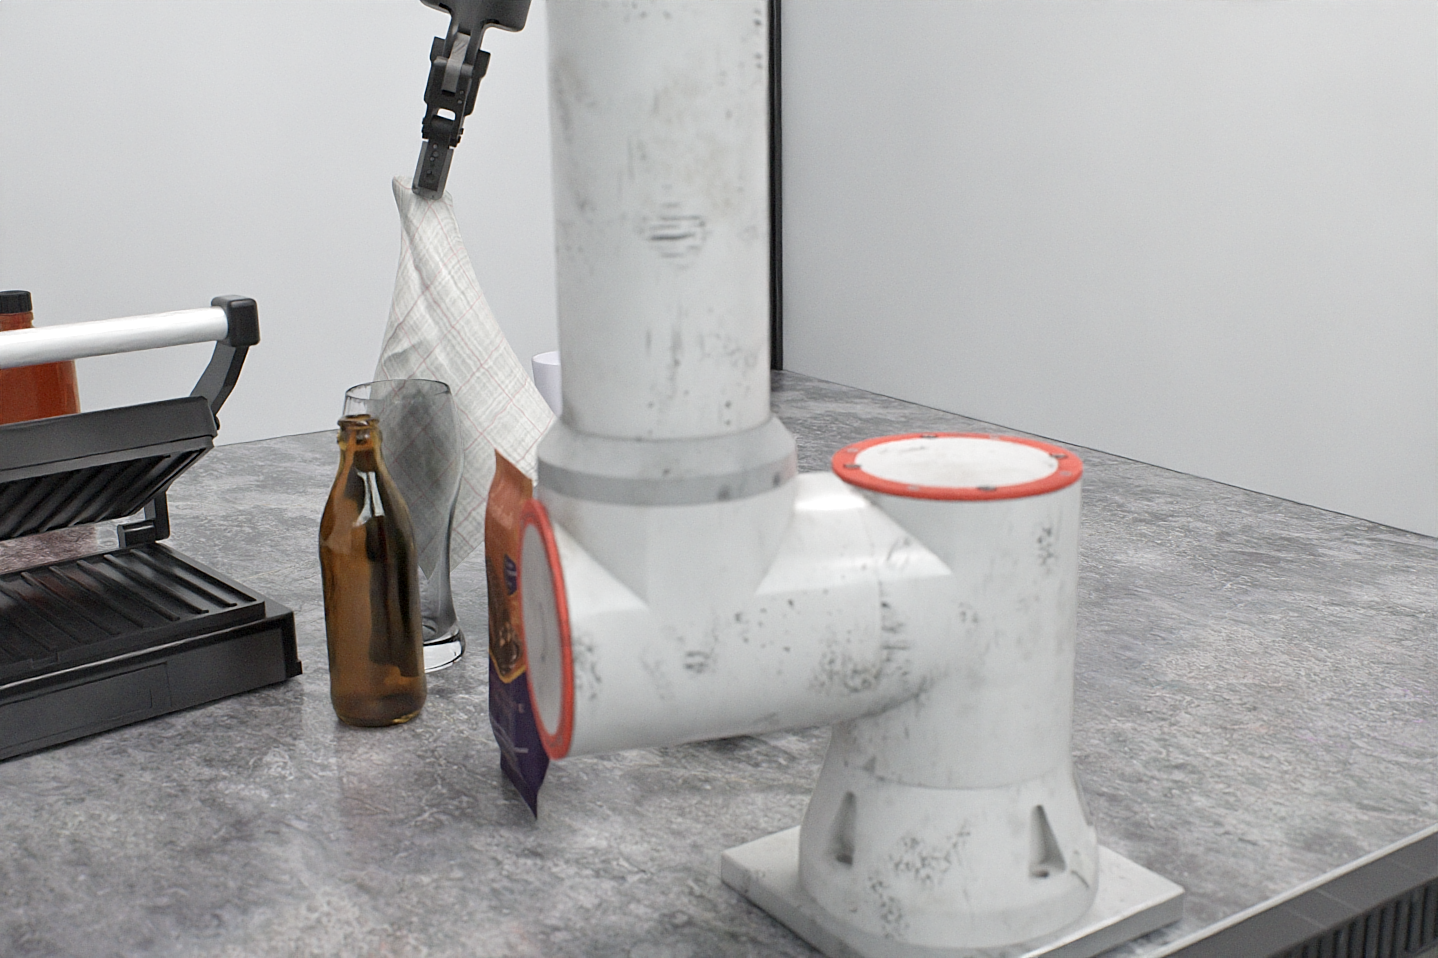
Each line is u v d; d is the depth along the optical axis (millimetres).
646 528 672
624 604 679
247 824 916
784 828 903
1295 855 865
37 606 1103
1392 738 1007
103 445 1052
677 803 934
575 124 653
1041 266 1745
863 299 2007
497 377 1157
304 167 1782
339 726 1047
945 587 718
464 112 1125
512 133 1912
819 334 2093
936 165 1858
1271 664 1129
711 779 964
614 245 656
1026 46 1712
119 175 1676
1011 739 744
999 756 744
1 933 806
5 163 1614
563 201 669
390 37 1806
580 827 907
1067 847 767
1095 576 1319
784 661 701
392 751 1009
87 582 1164
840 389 2044
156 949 790
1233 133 1513
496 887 843
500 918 813
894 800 756
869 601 708
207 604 1115
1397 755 983
